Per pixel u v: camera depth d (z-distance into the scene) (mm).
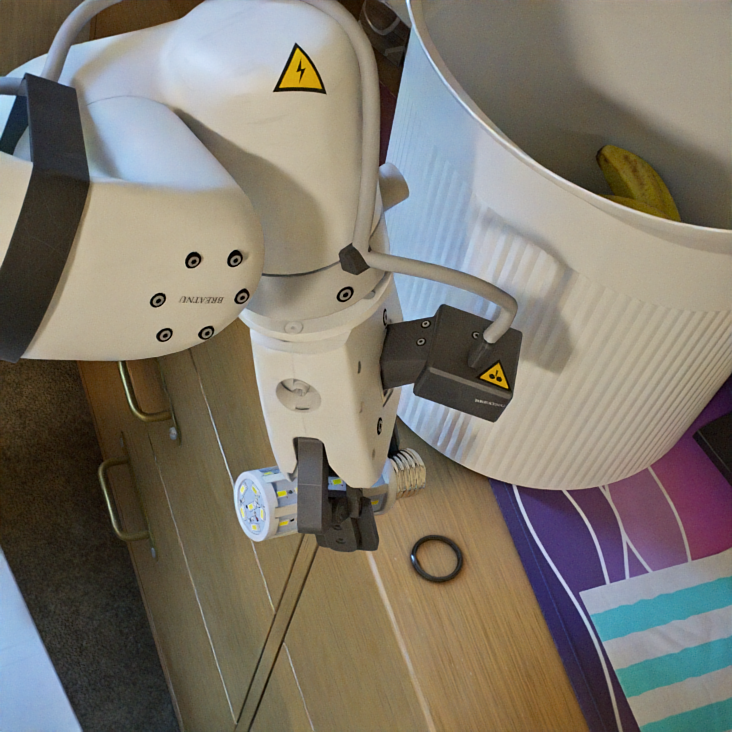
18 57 1611
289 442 748
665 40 1005
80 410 1965
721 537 1009
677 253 785
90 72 617
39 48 1610
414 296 924
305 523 754
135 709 1764
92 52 627
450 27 953
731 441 1039
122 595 1838
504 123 1067
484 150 793
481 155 797
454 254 865
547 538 985
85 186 531
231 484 1288
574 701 929
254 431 1197
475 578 963
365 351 728
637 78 1033
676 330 847
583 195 755
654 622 962
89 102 603
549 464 976
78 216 529
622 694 935
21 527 1862
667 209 1047
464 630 942
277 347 710
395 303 788
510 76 1032
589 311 837
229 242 575
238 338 1198
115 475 1772
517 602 959
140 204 546
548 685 932
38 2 1556
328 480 829
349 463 751
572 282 822
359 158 657
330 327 707
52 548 1854
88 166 581
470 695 919
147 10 1306
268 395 729
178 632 1587
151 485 1592
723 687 945
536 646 945
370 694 1035
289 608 1185
